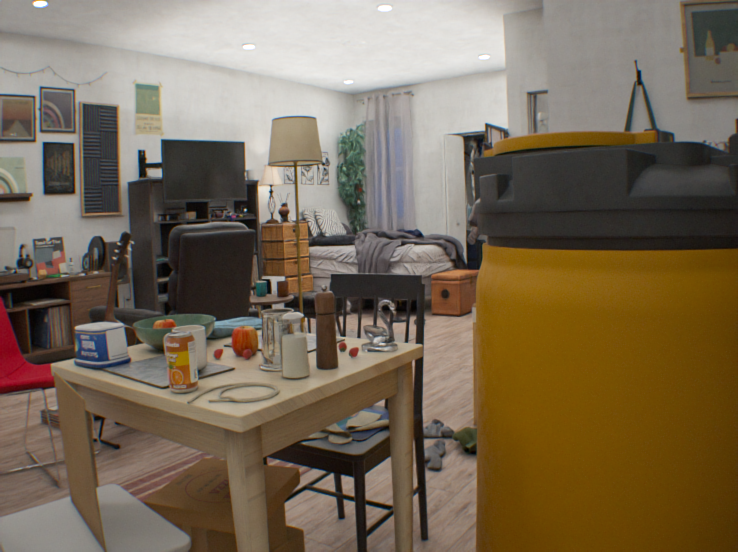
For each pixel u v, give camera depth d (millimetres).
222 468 1750
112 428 3430
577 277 1363
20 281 4724
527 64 5343
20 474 2687
